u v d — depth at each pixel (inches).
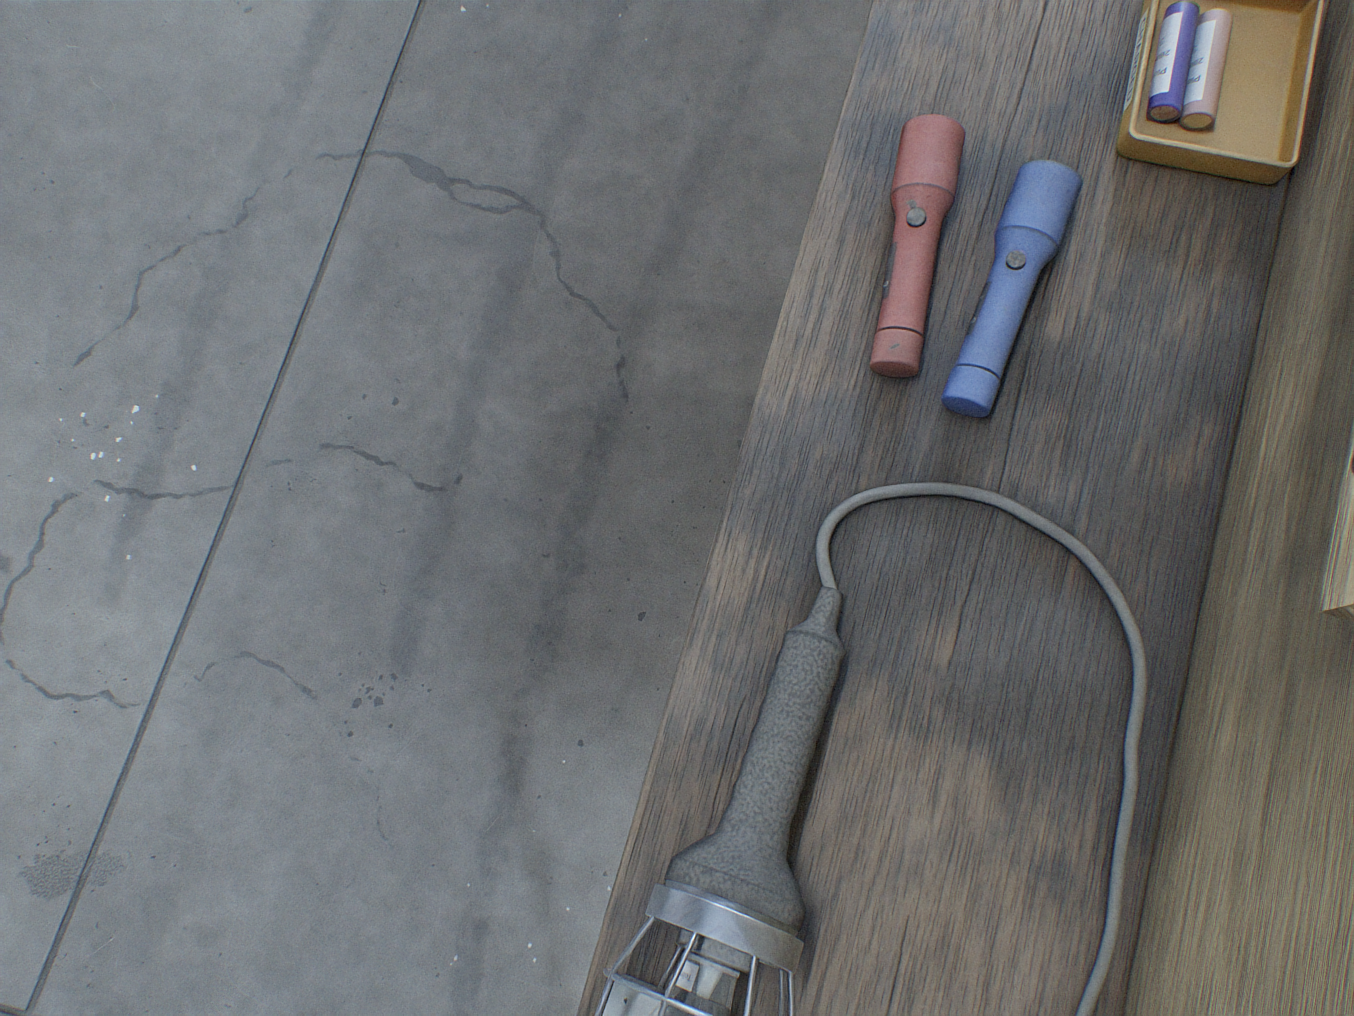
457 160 64.67
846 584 23.38
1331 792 16.96
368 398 61.72
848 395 24.25
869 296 24.73
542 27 66.39
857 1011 21.65
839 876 22.17
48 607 59.52
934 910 22.01
